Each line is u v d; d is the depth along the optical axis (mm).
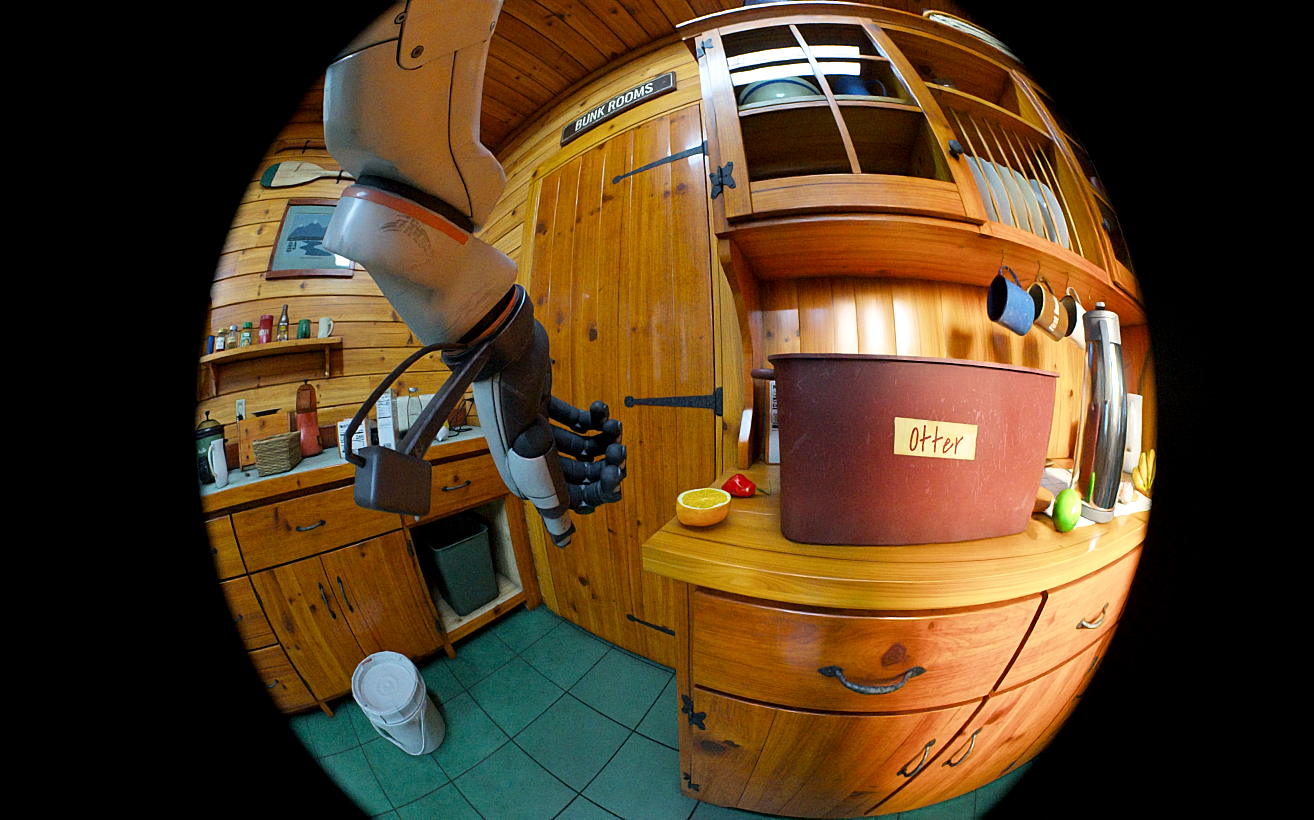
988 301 316
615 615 1080
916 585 188
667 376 859
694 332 808
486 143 1202
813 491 281
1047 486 234
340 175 429
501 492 1168
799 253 523
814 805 242
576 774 477
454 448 952
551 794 377
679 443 864
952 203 245
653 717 748
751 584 263
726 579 275
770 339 722
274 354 376
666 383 863
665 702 818
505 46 513
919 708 180
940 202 256
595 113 885
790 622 262
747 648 287
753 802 309
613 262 906
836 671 236
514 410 167
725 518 379
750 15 287
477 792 277
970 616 164
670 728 701
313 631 253
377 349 977
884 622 214
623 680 919
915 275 508
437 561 917
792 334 695
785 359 274
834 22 204
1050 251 149
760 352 698
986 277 377
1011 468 179
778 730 275
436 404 90
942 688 168
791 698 265
